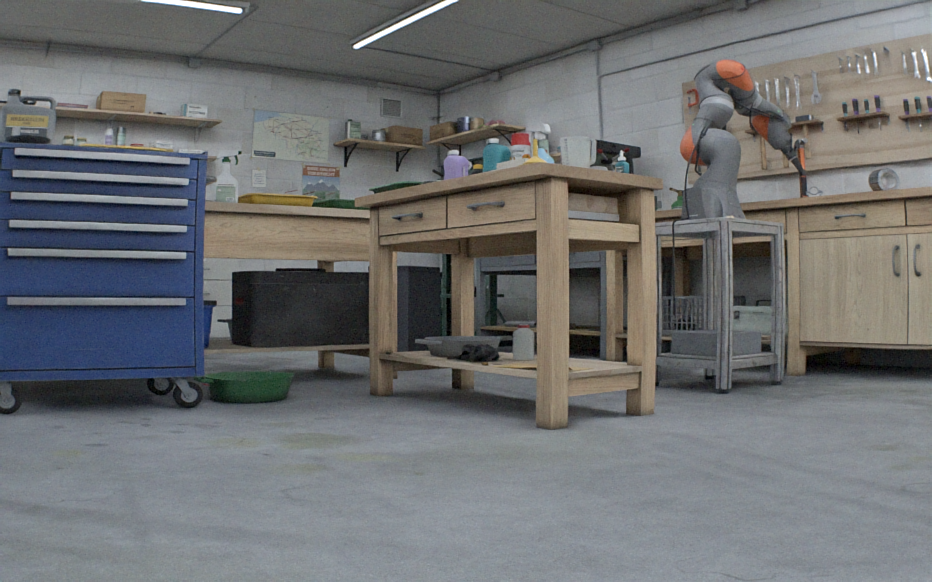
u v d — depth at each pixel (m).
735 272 4.213
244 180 5.557
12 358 2.053
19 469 1.422
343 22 4.736
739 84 3.077
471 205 2.321
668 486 1.423
